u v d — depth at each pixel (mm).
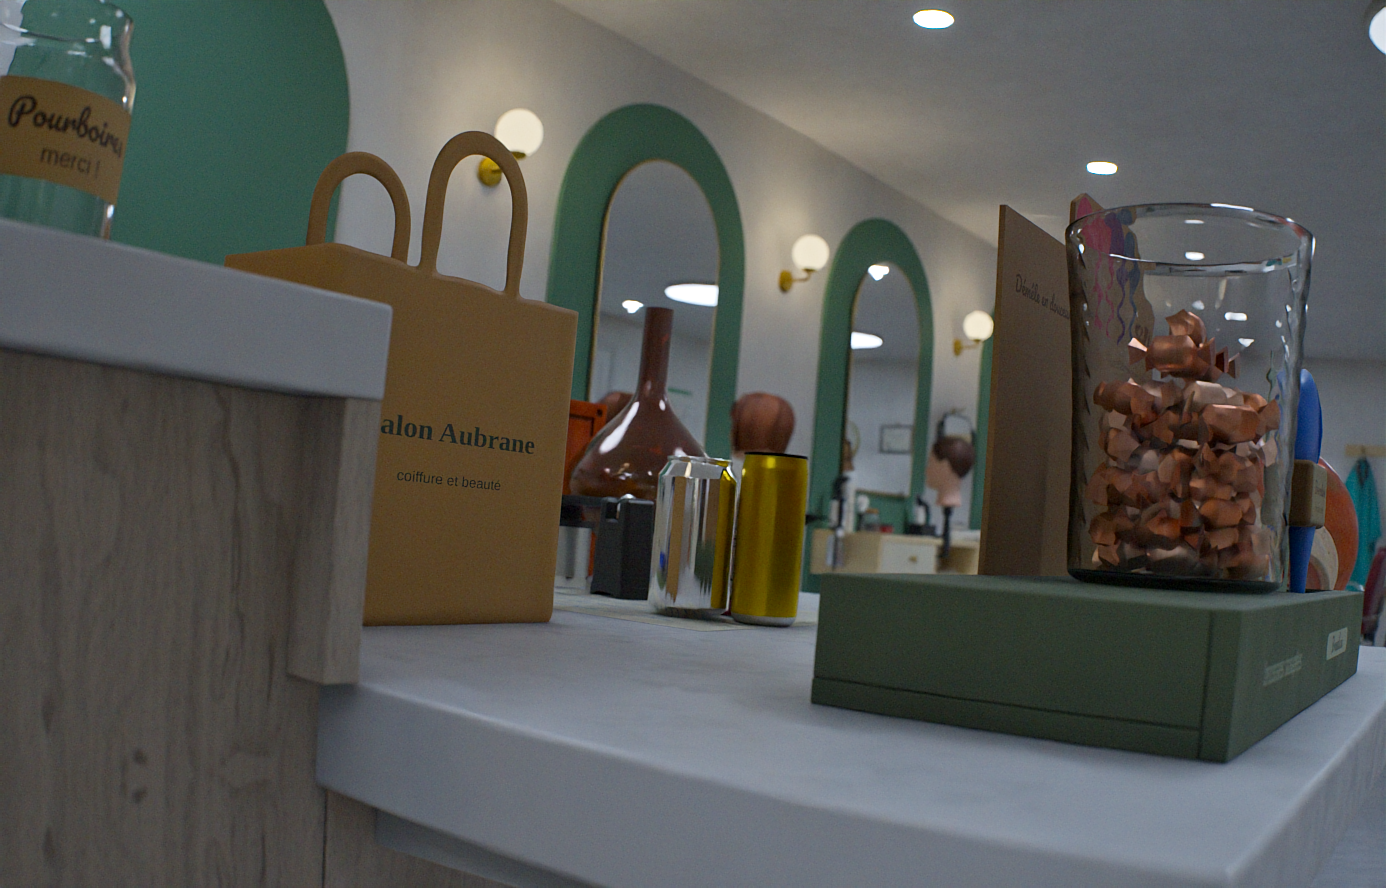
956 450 4867
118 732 420
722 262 4158
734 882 366
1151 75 3584
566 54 3538
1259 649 471
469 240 3263
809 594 1449
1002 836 318
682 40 3733
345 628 476
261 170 2700
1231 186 4583
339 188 2885
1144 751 452
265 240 2720
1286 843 343
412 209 3099
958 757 431
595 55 3641
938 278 5534
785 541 943
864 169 4959
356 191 2951
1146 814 345
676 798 382
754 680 613
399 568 710
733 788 370
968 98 4004
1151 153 4328
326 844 500
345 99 2883
